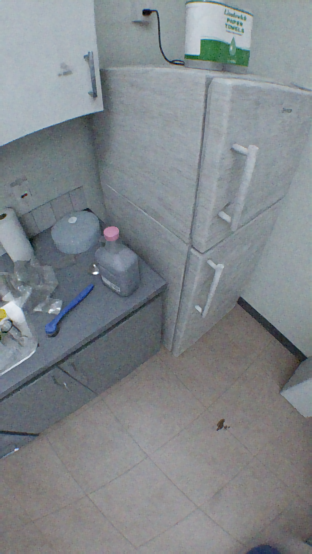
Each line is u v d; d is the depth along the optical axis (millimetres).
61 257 943
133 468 1110
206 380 1465
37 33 300
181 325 1135
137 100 527
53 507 893
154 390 1436
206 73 348
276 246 1237
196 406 1358
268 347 1583
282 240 1179
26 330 917
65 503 924
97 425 1284
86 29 354
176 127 491
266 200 788
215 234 673
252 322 1719
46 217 1023
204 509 913
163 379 1482
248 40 410
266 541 682
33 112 449
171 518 886
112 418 1317
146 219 861
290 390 1222
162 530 830
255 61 686
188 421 1299
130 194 854
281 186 811
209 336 1666
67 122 788
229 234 749
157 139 567
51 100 456
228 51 428
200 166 524
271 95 402
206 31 370
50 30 310
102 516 888
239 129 422
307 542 571
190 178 560
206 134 441
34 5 235
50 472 1054
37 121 474
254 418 1273
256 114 420
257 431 1214
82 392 1111
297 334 1407
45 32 308
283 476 983
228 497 950
